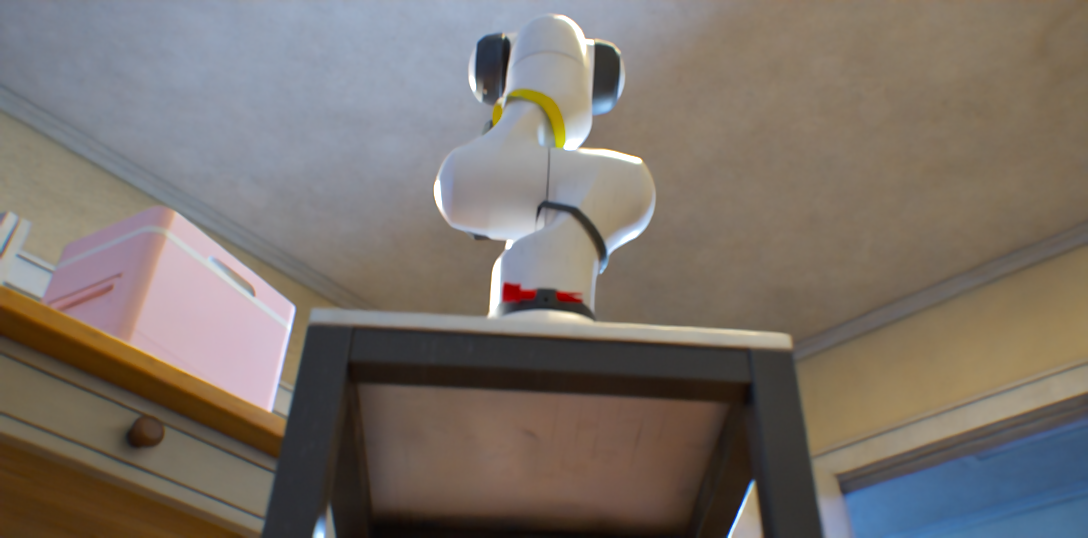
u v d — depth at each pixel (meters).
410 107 3.356
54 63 3.269
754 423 0.840
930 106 3.317
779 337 0.882
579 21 3.089
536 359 0.854
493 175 1.186
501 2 3.045
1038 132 3.395
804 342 4.257
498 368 0.847
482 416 0.966
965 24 3.085
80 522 1.199
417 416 0.968
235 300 1.336
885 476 3.850
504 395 0.939
